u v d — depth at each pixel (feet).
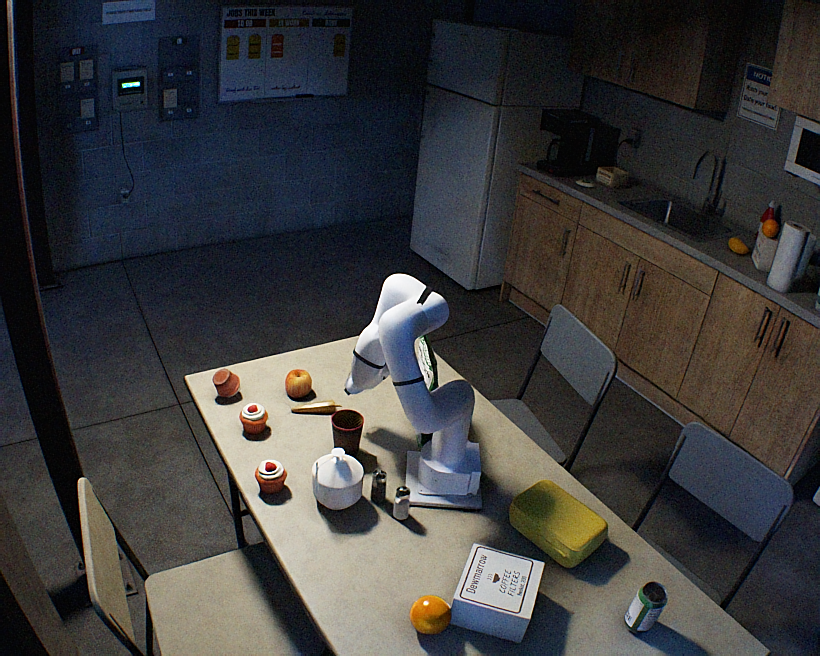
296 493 4.735
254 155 13.936
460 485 4.769
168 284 12.511
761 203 9.636
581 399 10.418
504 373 10.898
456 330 12.020
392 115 15.382
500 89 11.232
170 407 9.153
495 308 12.946
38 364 4.674
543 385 10.684
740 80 9.378
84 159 11.775
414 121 15.809
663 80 9.576
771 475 4.806
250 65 12.792
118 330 10.817
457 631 3.781
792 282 7.734
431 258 14.145
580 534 4.299
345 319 11.977
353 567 4.173
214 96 12.749
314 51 13.421
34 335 4.551
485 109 11.553
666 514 8.148
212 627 4.497
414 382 4.215
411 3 14.114
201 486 7.841
